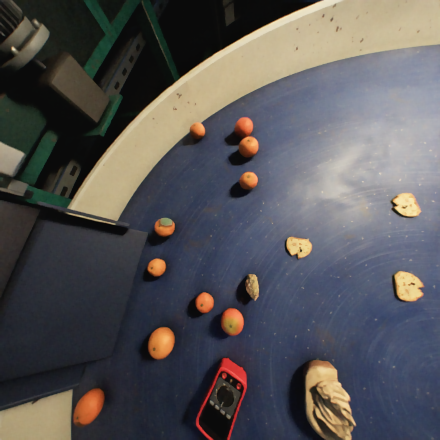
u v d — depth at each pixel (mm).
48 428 310
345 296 274
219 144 440
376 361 239
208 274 351
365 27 356
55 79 283
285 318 290
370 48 387
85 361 296
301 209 335
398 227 279
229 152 423
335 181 331
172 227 373
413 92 336
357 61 397
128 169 434
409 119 323
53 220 268
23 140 316
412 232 271
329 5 328
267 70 428
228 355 297
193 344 319
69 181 488
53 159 1347
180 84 383
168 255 389
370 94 363
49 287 264
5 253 219
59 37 352
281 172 369
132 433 302
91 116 359
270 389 266
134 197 471
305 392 231
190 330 328
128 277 354
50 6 326
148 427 297
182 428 282
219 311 324
